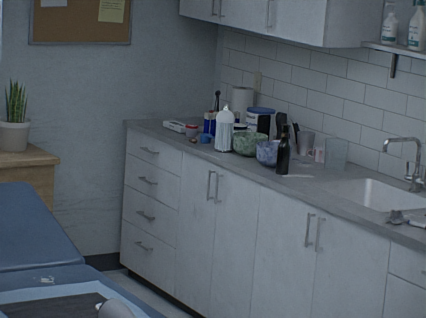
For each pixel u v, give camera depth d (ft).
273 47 19.843
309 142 18.417
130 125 20.154
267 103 20.087
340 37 17.114
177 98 21.303
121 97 20.659
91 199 20.792
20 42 19.376
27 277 13.306
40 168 18.641
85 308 12.414
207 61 21.479
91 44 20.034
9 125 18.782
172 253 19.261
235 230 17.567
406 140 16.243
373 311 14.870
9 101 18.908
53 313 12.193
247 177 17.208
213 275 18.183
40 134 19.956
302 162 17.900
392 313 14.553
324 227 15.661
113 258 21.309
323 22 16.922
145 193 19.955
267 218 16.816
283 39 19.580
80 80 20.141
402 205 16.582
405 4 17.025
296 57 19.291
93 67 20.222
